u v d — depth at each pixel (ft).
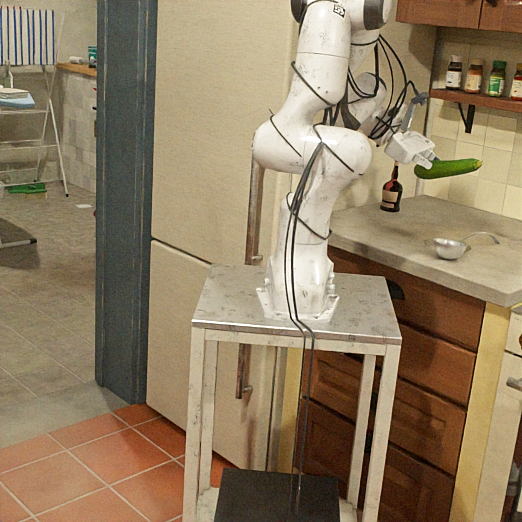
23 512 7.783
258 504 6.417
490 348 6.268
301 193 5.186
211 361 6.719
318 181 5.450
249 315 5.515
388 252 6.736
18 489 8.126
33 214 17.547
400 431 7.098
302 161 5.449
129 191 9.128
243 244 7.842
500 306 6.034
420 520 7.120
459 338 6.468
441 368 6.651
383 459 5.619
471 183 8.384
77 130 19.786
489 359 6.292
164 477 8.502
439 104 8.510
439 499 6.899
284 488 6.650
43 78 18.591
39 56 17.771
